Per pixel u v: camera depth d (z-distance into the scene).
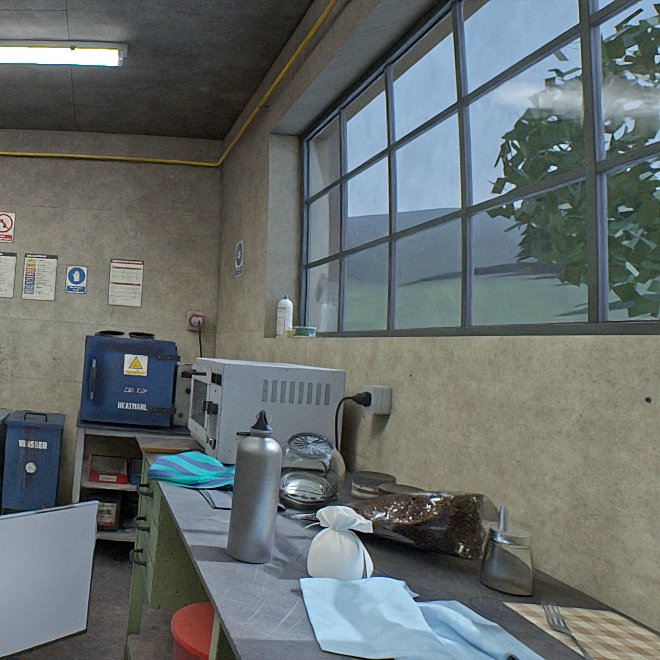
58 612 1.951
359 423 1.488
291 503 1.121
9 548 1.821
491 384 0.955
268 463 0.820
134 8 2.164
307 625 0.613
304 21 2.059
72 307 3.578
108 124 3.480
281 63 2.358
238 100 2.927
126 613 2.332
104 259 3.578
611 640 0.576
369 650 0.547
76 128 3.598
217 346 3.403
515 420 0.883
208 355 3.470
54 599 1.939
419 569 0.783
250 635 0.591
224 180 3.477
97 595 2.503
